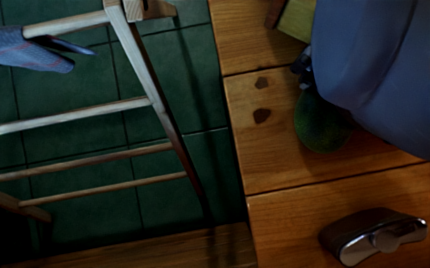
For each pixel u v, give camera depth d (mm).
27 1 1497
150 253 1204
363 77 248
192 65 1480
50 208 1476
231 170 1467
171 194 1469
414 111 244
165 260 1083
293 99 610
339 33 248
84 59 1488
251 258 945
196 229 1466
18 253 1474
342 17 246
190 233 1406
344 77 252
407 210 603
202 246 1169
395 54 237
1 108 1489
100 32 1489
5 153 1484
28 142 1484
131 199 1471
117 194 1473
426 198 603
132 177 1474
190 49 1481
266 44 613
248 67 613
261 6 615
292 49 612
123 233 1469
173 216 1467
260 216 607
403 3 230
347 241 496
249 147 610
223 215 1464
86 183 1476
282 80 611
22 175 1010
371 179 606
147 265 1065
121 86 1482
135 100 767
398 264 602
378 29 234
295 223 606
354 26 238
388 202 604
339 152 607
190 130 1474
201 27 1482
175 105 1477
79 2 1493
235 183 1466
